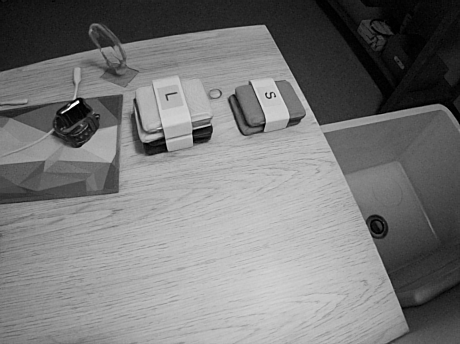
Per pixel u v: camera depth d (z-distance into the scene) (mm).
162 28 1848
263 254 331
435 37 1031
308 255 334
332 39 1920
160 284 307
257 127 402
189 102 353
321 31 1954
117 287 301
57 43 1739
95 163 366
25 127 385
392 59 1502
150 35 1807
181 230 338
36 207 335
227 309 300
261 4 2060
